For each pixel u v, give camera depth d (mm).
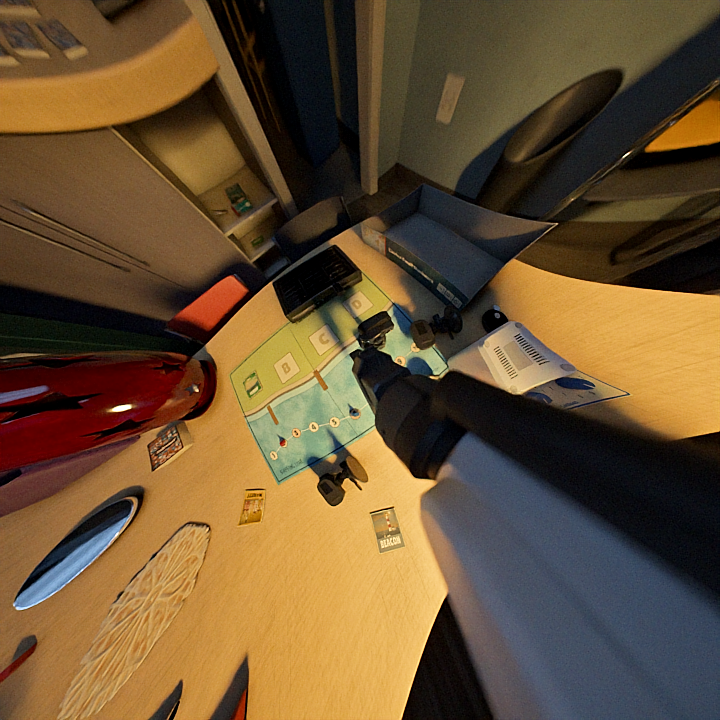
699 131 681
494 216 376
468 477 67
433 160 1408
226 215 967
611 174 763
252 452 385
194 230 835
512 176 957
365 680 276
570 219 1110
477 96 1173
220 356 486
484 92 1154
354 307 446
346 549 300
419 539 287
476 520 56
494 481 64
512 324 229
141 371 313
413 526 292
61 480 420
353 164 1947
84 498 423
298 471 355
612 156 1004
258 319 493
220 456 395
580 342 339
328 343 430
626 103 966
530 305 375
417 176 1556
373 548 294
